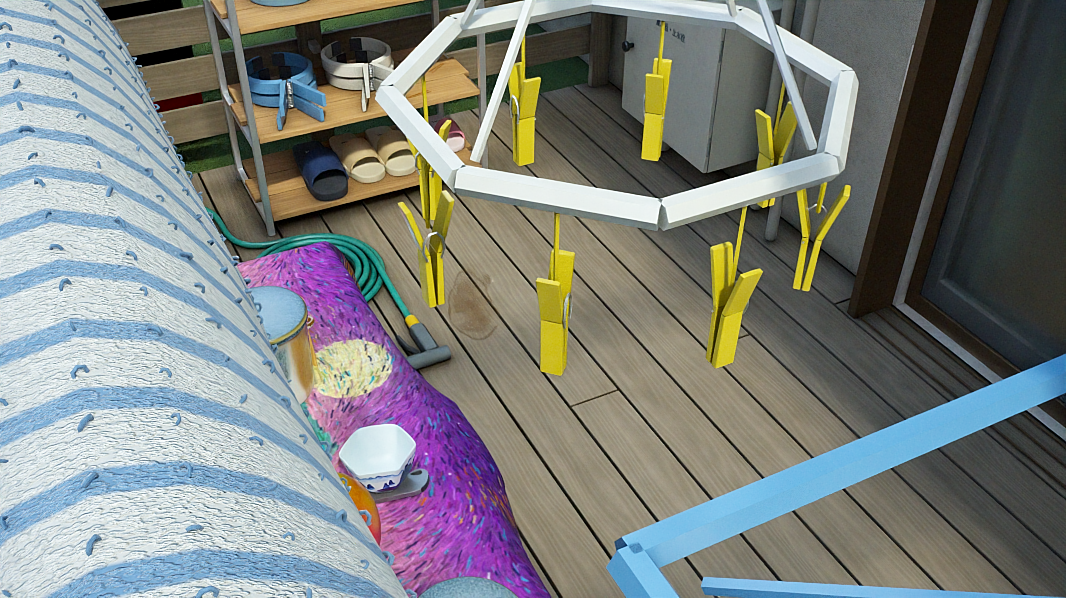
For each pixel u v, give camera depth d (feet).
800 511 6.321
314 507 0.506
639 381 7.248
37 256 0.572
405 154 9.254
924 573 5.989
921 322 7.745
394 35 9.557
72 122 0.713
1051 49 6.321
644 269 8.294
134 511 0.431
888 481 6.512
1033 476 6.541
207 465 0.470
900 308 7.879
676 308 7.897
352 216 8.912
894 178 7.048
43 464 0.455
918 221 7.434
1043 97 6.466
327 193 8.729
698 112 8.449
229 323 0.627
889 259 7.562
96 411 0.475
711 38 8.002
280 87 8.296
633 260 8.392
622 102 9.534
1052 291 6.815
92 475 0.437
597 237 8.661
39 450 0.462
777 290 8.072
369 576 0.486
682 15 1.876
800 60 1.722
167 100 9.709
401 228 8.764
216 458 0.479
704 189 1.373
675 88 8.660
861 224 7.994
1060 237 6.478
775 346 7.542
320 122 8.340
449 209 1.607
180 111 9.039
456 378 7.278
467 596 3.159
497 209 8.993
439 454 4.205
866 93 7.549
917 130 6.870
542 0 1.886
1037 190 6.527
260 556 0.436
